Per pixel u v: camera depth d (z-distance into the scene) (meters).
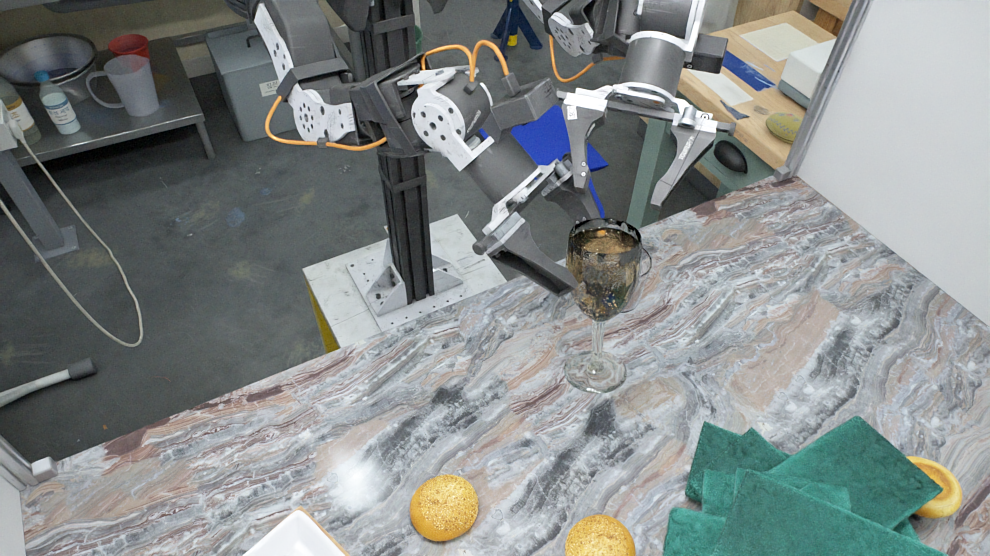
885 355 0.944
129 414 1.729
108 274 2.036
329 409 0.860
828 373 0.921
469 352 0.925
